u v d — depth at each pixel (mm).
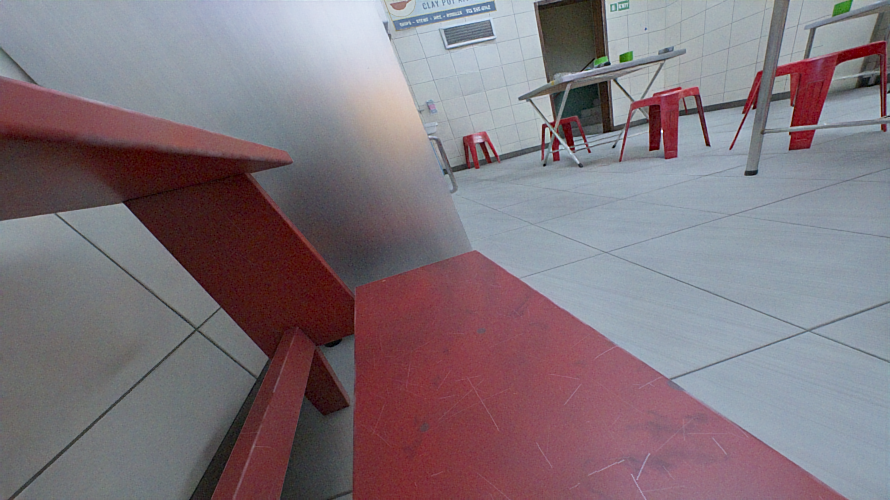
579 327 234
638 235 824
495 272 363
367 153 465
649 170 1528
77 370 265
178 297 401
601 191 1356
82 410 255
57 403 242
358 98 428
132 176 149
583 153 2799
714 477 126
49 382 244
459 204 1848
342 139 448
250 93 398
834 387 333
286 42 382
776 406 328
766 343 406
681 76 3978
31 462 215
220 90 390
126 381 296
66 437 238
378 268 564
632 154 2110
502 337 244
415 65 3466
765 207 806
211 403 372
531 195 1616
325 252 526
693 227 792
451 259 439
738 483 122
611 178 1556
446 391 204
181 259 312
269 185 455
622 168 1732
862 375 338
